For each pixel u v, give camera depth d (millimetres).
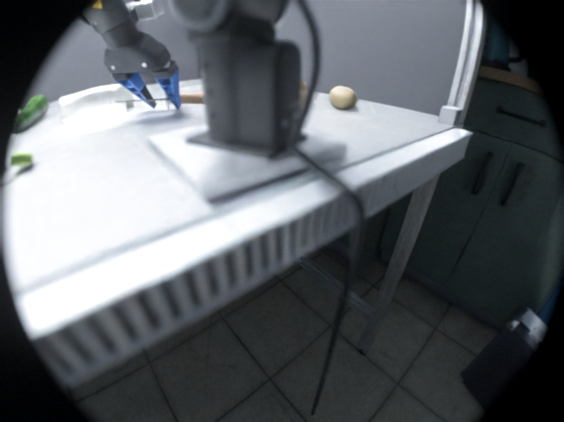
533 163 605
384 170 228
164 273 118
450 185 819
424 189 485
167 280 125
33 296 100
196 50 944
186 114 408
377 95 534
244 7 166
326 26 564
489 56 743
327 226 205
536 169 603
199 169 180
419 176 291
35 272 109
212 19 157
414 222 527
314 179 210
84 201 168
